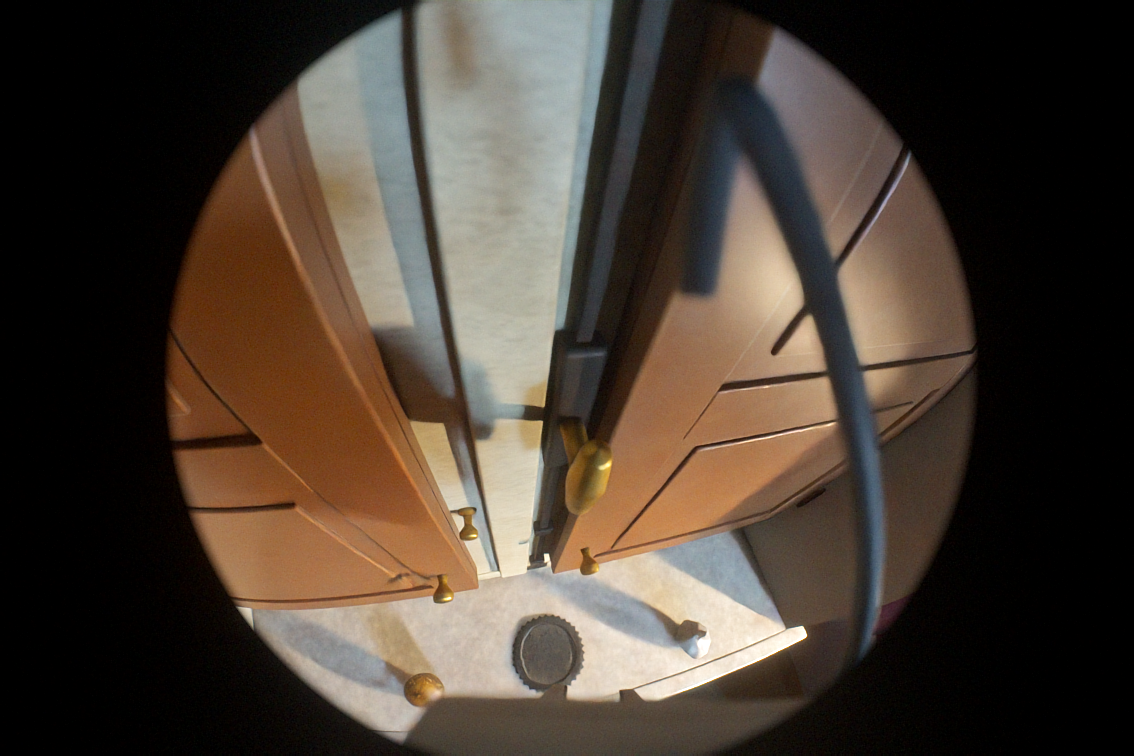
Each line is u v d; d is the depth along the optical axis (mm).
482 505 316
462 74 75
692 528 480
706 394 181
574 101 85
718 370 165
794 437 277
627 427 190
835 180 96
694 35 85
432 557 308
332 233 103
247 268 78
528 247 116
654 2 70
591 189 117
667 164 113
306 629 494
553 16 69
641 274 141
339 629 507
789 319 155
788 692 1186
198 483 144
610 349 185
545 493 310
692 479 296
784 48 65
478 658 516
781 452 300
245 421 119
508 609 569
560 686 189
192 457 128
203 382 106
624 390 171
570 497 181
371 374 134
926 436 356
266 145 62
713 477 307
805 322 153
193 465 132
